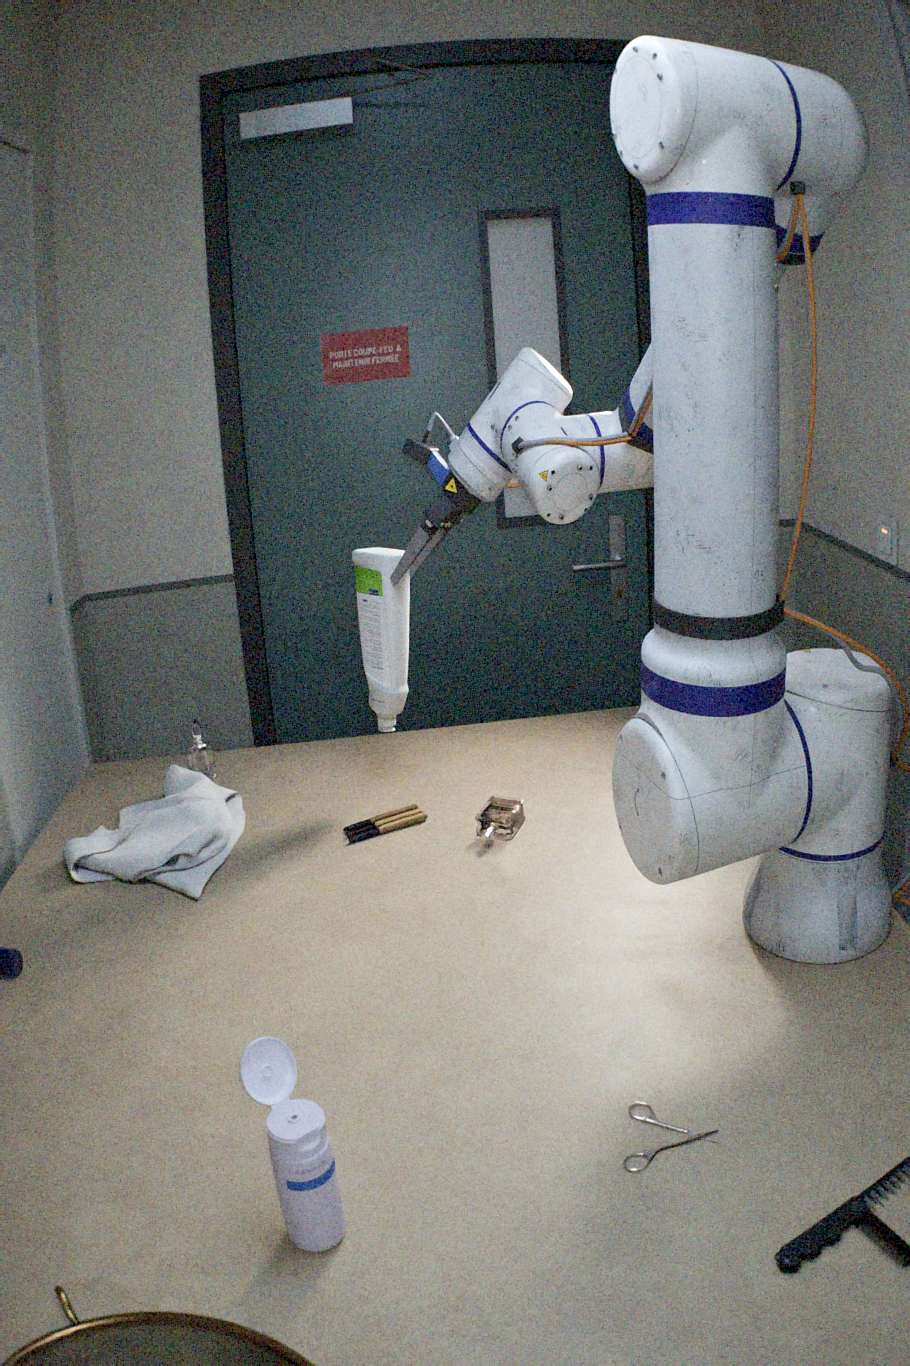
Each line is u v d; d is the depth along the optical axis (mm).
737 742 948
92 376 2046
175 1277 723
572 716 1885
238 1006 1103
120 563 2163
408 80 1861
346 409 2132
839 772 1011
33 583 1852
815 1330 611
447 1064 987
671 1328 649
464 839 1456
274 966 1179
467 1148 870
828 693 1008
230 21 1854
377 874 1379
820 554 2134
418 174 2007
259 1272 734
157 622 2206
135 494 2126
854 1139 803
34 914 1318
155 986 1146
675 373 874
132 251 1982
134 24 1825
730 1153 820
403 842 1463
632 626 2313
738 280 823
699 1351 621
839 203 892
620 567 2216
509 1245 754
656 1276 702
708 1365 606
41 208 1849
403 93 1954
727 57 773
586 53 1932
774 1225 729
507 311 2120
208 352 2060
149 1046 1034
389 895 1322
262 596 2224
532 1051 995
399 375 2121
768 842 1012
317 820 1556
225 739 2291
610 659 2329
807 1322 621
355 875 1381
